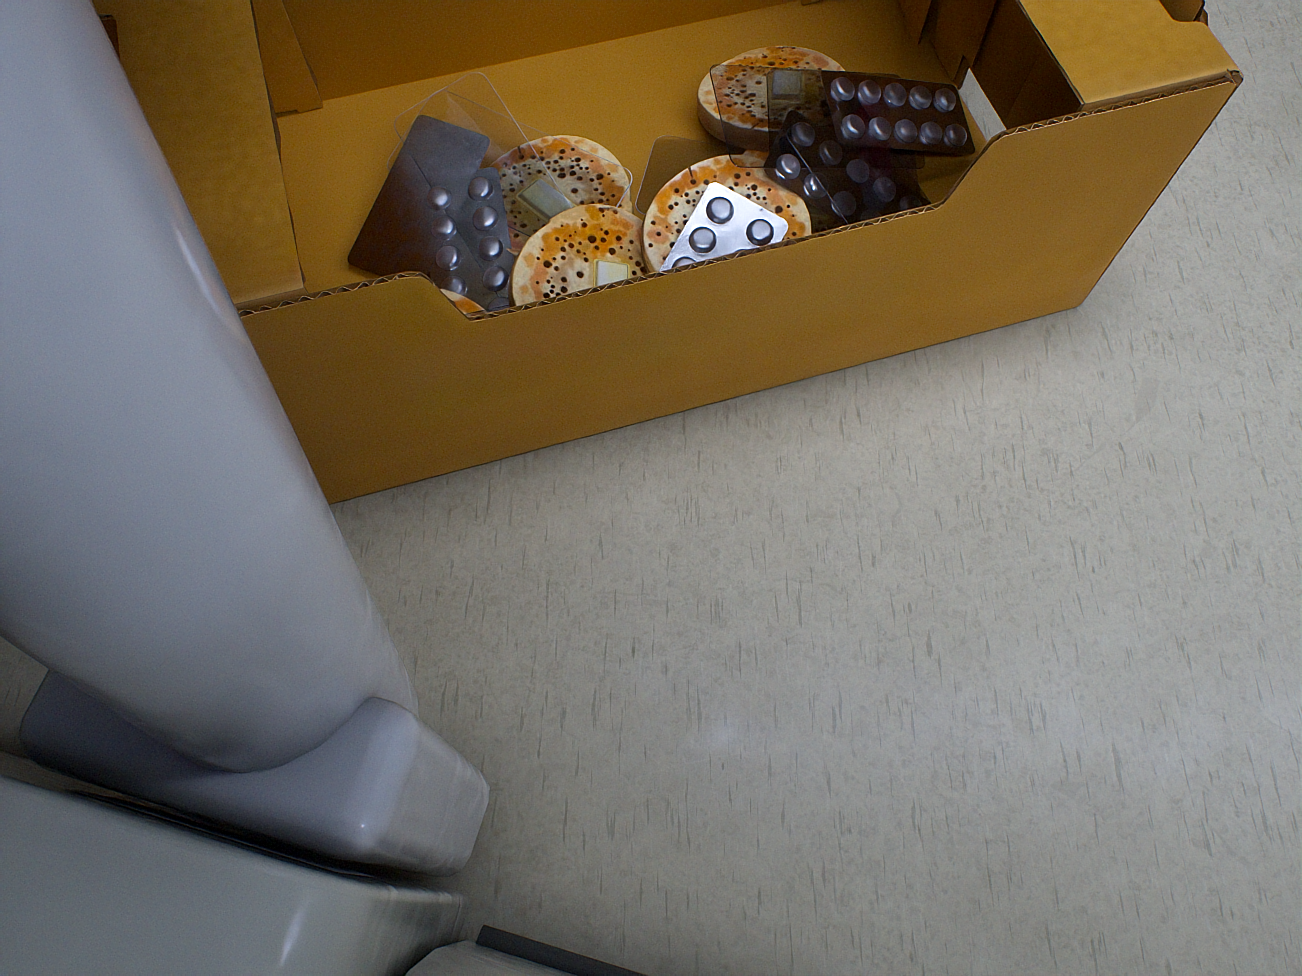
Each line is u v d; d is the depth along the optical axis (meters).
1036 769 0.470
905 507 0.527
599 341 0.457
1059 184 0.453
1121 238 0.519
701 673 0.488
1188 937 0.440
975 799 0.464
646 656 0.492
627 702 0.482
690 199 0.548
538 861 0.451
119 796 0.347
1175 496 0.531
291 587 0.220
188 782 0.279
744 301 0.463
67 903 0.248
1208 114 0.438
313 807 0.275
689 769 0.469
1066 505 0.528
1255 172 0.625
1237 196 0.617
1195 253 0.598
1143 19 0.436
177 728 0.239
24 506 0.161
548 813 0.460
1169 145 0.451
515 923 0.441
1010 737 0.476
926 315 0.532
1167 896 0.447
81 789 0.314
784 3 0.680
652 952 0.436
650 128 0.632
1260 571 0.513
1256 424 0.549
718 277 0.439
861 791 0.465
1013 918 0.443
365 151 0.622
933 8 0.652
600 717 0.479
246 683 0.229
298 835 0.276
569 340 0.449
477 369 0.448
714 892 0.447
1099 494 0.531
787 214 0.551
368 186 0.610
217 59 0.421
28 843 0.254
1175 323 0.577
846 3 0.681
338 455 0.480
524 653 0.492
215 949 0.244
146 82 0.416
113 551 0.176
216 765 0.273
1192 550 0.518
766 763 0.471
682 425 0.547
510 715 0.479
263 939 0.247
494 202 0.577
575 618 0.500
